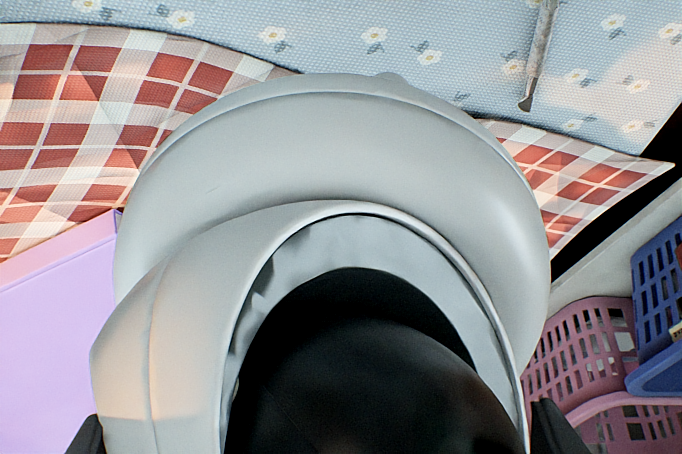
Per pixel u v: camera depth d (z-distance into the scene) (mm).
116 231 407
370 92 223
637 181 463
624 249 2152
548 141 422
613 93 407
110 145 379
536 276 230
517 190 228
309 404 177
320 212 197
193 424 170
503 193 224
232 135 219
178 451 170
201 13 333
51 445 576
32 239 424
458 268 226
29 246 427
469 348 225
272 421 176
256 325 183
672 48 389
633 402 2161
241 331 180
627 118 423
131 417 177
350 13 344
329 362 182
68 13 323
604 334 2415
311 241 196
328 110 218
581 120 419
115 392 182
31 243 426
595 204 474
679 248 1965
